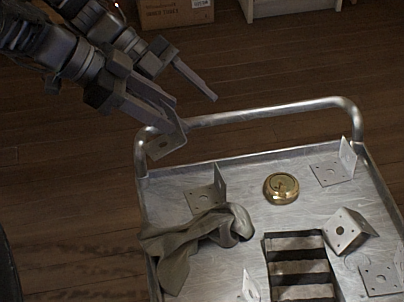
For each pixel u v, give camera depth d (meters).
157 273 1.235
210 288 1.227
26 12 0.976
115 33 1.275
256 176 1.399
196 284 1.233
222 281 1.237
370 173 1.399
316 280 1.221
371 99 2.720
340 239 1.271
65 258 2.240
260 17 3.077
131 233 2.303
